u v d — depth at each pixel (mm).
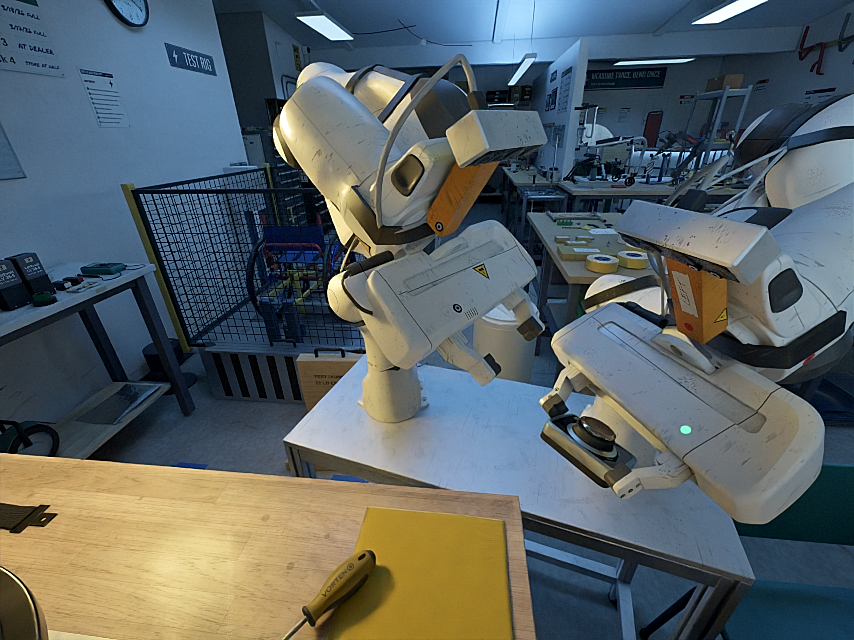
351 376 1083
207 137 2837
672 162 4983
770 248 196
